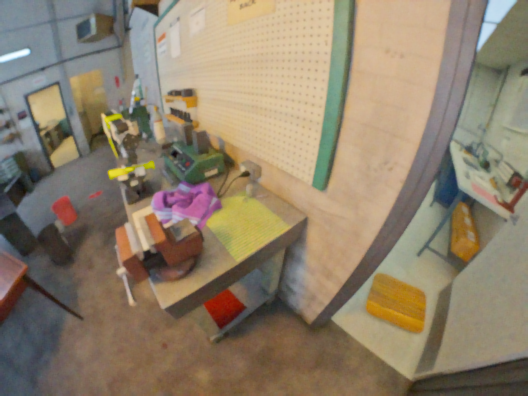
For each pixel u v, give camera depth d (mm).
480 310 499
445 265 1350
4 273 452
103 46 2708
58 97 4769
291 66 484
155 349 918
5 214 882
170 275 482
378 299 1192
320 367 869
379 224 498
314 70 437
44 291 655
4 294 373
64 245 1335
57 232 1260
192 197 753
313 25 364
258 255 618
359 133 447
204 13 633
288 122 595
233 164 1044
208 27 667
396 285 1263
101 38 2320
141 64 2042
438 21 167
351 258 635
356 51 344
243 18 506
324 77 426
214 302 1061
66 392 468
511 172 748
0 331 531
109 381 644
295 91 518
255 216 716
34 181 2755
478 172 1251
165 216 668
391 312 1083
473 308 566
